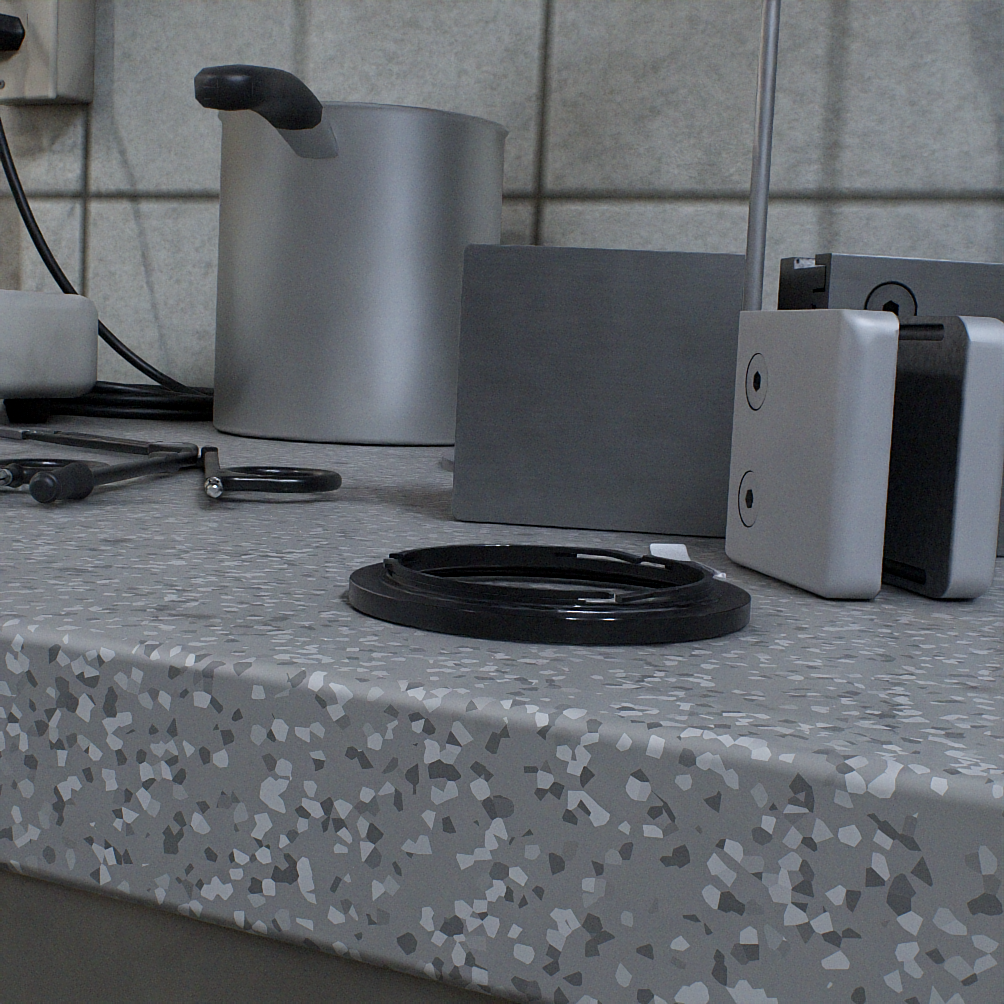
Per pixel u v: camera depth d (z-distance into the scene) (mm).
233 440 668
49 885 299
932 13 721
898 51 729
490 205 699
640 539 391
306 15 873
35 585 281
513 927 208
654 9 781
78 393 715
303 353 669
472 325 404
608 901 202
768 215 762
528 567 316
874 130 736
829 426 305
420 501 456
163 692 232
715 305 394
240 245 683
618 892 201
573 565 309
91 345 717
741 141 766
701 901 196
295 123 624
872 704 217
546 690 216
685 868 196
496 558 307
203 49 906
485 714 208
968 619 293
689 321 396
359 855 218
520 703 208
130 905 290
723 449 397
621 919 201
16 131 974
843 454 301
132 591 280
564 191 810
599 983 203
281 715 223
